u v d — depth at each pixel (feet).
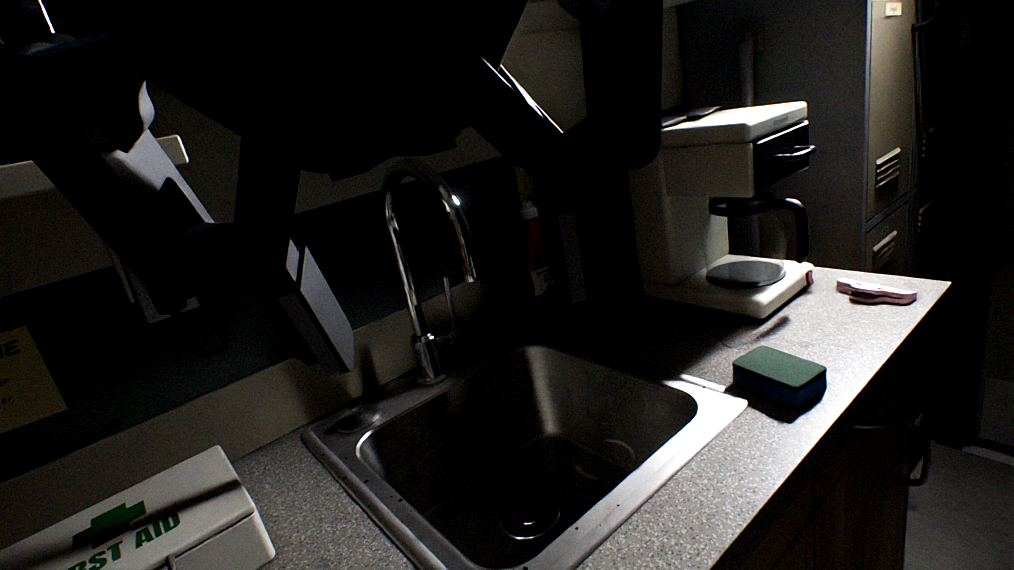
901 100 3.789
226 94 0.365
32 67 0.336
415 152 0.426
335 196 2.678
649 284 3.301
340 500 2.120
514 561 2.379
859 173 3.549
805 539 2.365
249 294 0.462
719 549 1.587
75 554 1.740
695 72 4.153
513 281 3.460
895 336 2.468
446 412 2.798
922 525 4.913
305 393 2.696
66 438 2.134
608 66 0.425
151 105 0.402
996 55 4.383
